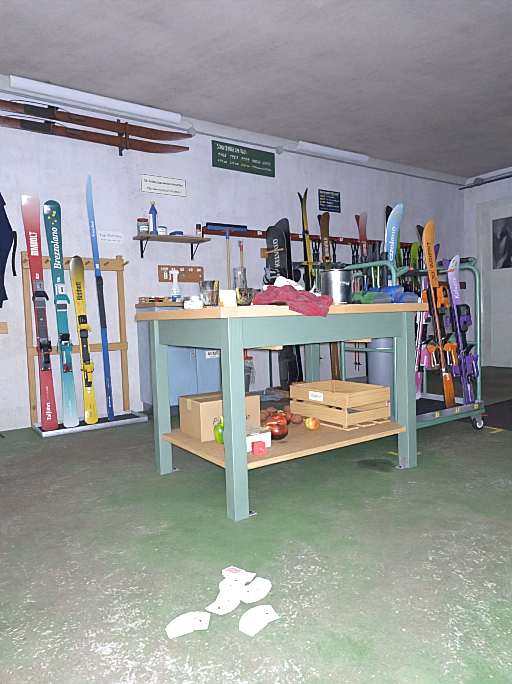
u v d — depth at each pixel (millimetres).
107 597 1292
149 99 3634
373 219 5314
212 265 4217
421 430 2957
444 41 3002
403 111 4012
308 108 3882
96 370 3685
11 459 2635
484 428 2960
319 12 2667
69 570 1439
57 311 3376
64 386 3346
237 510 1733
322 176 4890
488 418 3206
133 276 3827
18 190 3361
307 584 1318
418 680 971
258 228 4475
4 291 3280
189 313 1824
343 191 5055
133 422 3432
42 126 3365
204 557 1484
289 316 1867
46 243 3468
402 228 5582
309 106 3846
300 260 4761
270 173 4510
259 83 3440
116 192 3736
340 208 5035
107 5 2553
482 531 1600
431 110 4016
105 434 3129
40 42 2870
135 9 2591
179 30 2786
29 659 1071
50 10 2583
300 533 1623
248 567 1416
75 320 3591
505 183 5779
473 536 1567
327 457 2464
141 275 3863
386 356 2655
